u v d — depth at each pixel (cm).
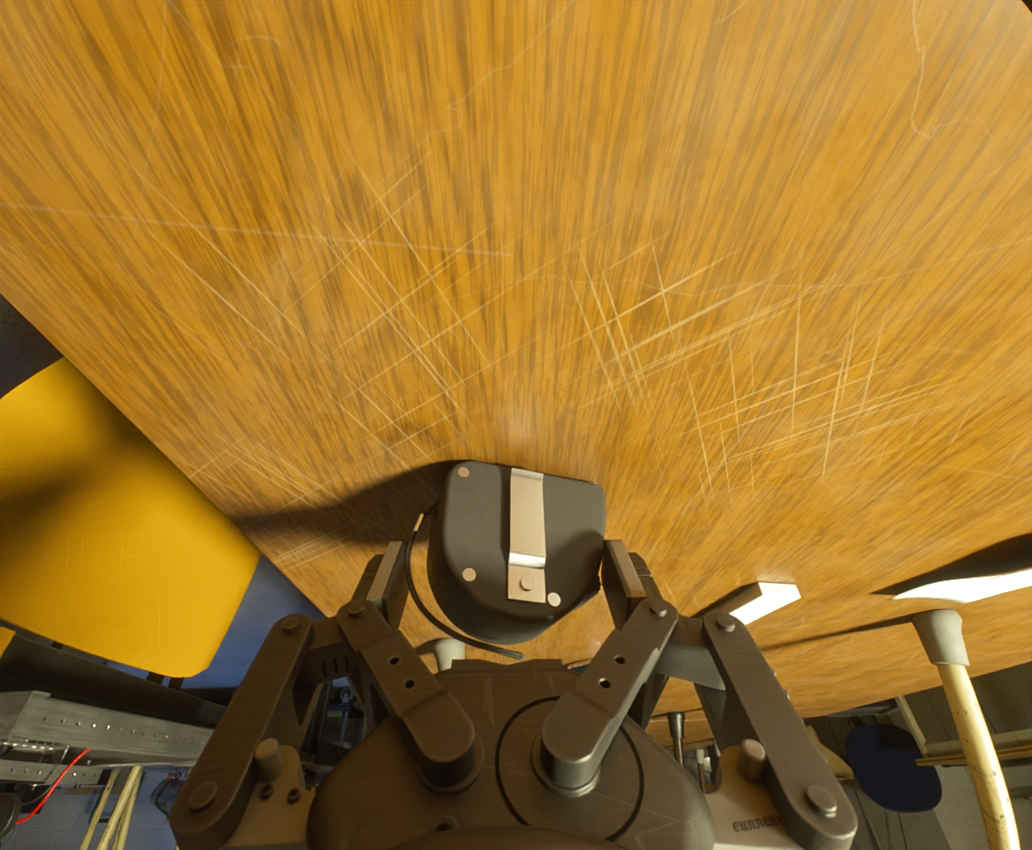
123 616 40.8
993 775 31.7
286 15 8.5
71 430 32.5
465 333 14.4
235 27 8.6
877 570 30.2
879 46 9.0
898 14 8.6
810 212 11.5
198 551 48.9
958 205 11.5
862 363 15.6
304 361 15.2
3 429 28.8
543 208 11.4
